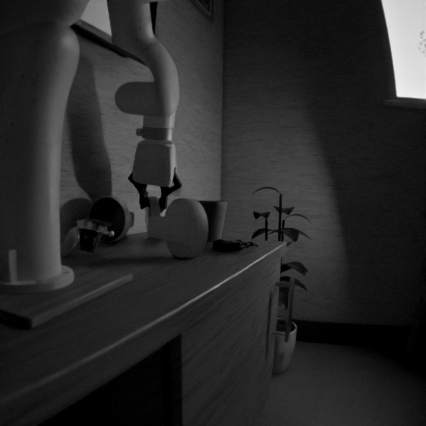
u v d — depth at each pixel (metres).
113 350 0.244
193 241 0.583
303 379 1.123
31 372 0.183
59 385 0.189
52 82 0.335
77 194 0.763
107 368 0.236
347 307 1.404
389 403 0.886
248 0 1.486
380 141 1.317
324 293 1.441
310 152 1.436
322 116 1.405
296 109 1.445
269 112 1.491
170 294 0.391
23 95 0.315
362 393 0.979
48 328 0.260
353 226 1.383
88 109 0.771
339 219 1.405
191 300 0.373
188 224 0.593
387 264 1.332
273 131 1.490
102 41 0.702
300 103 1.437
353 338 1.384
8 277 0.318
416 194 1.270
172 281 0.452
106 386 0.413
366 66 1.310
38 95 0.325
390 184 1.313
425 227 1.261
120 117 0.891
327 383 1.078
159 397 0.382
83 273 0.432
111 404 0.414
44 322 0.272
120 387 0.404
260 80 1.496
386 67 1.335
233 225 1.582
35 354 0.210
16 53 0.307
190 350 0.401
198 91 1.326
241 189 1.559
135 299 0.365
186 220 0.597
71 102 0.715
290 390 1.052
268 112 1.493
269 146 1.501
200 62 1.327
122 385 0.402
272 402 0.982
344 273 1.405
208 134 1.438
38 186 0.339
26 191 0.329
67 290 0.348
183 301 0.366
